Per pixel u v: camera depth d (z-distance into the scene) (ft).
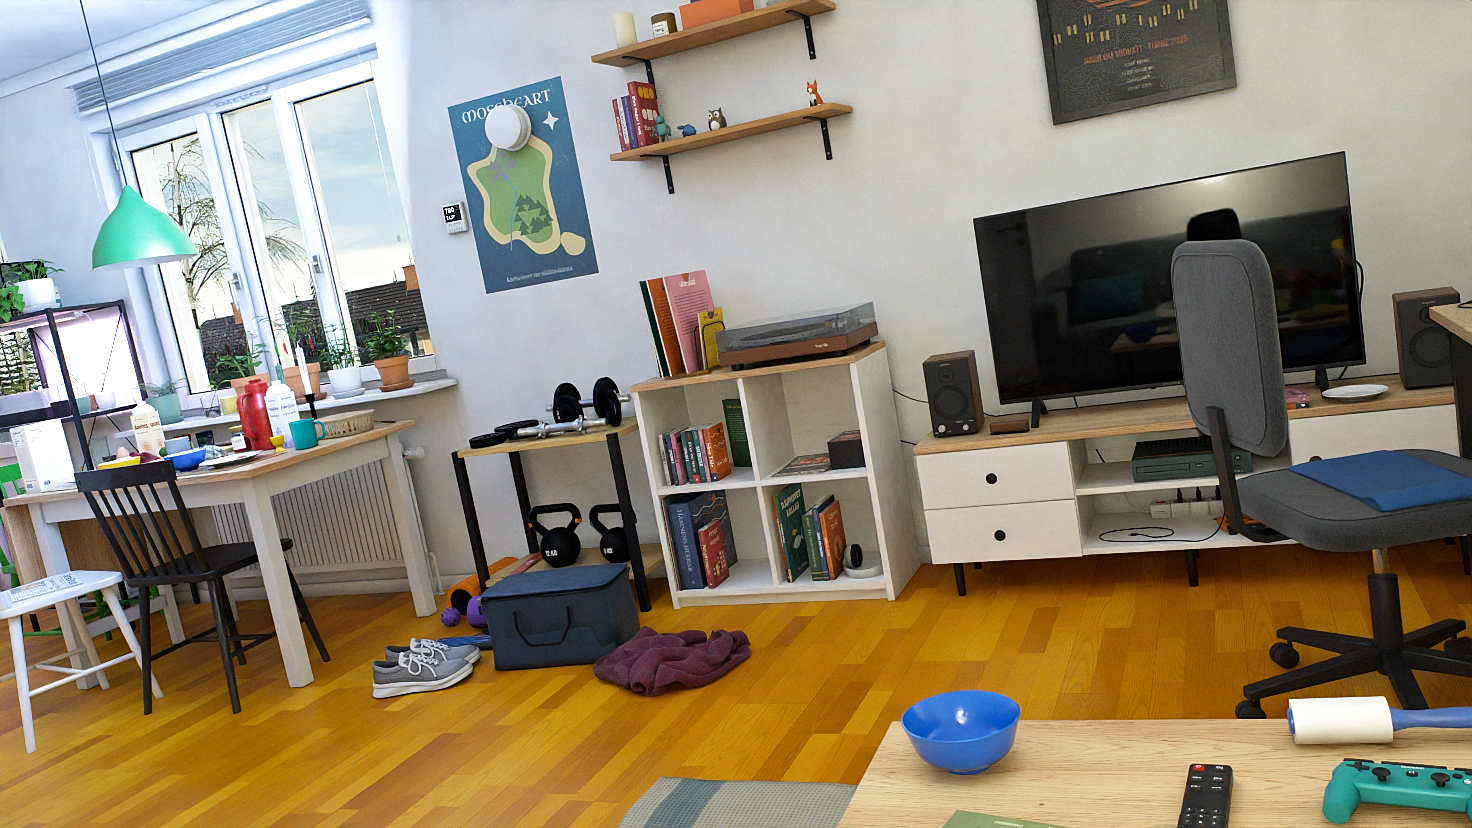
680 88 12.315
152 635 15.397
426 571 13.801
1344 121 9.938
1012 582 11.107
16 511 13.057
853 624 10.725
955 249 11.495
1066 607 10.151
